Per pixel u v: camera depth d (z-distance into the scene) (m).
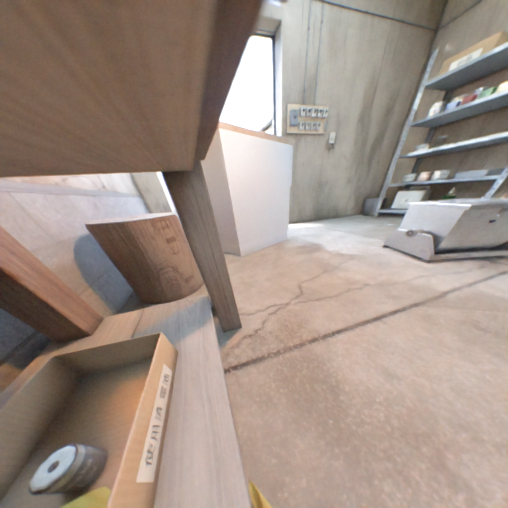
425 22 1.481
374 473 0.245
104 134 0.100
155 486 0.164
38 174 0.191
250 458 0.269
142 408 0.176
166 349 0.269
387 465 0.251
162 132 0.104
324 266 0.918
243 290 0.748
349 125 1.768
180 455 0.186
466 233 0.783
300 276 0.831
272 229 1.299
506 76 1.307
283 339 0.482
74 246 0.547
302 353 0.436
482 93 1.243
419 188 1.996
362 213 2.541
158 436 0.189
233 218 1.000
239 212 1.000
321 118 1.635
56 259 0.466
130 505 0.133
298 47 1.320
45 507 0.159
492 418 0.291
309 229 1.826
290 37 1.276
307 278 0.807
